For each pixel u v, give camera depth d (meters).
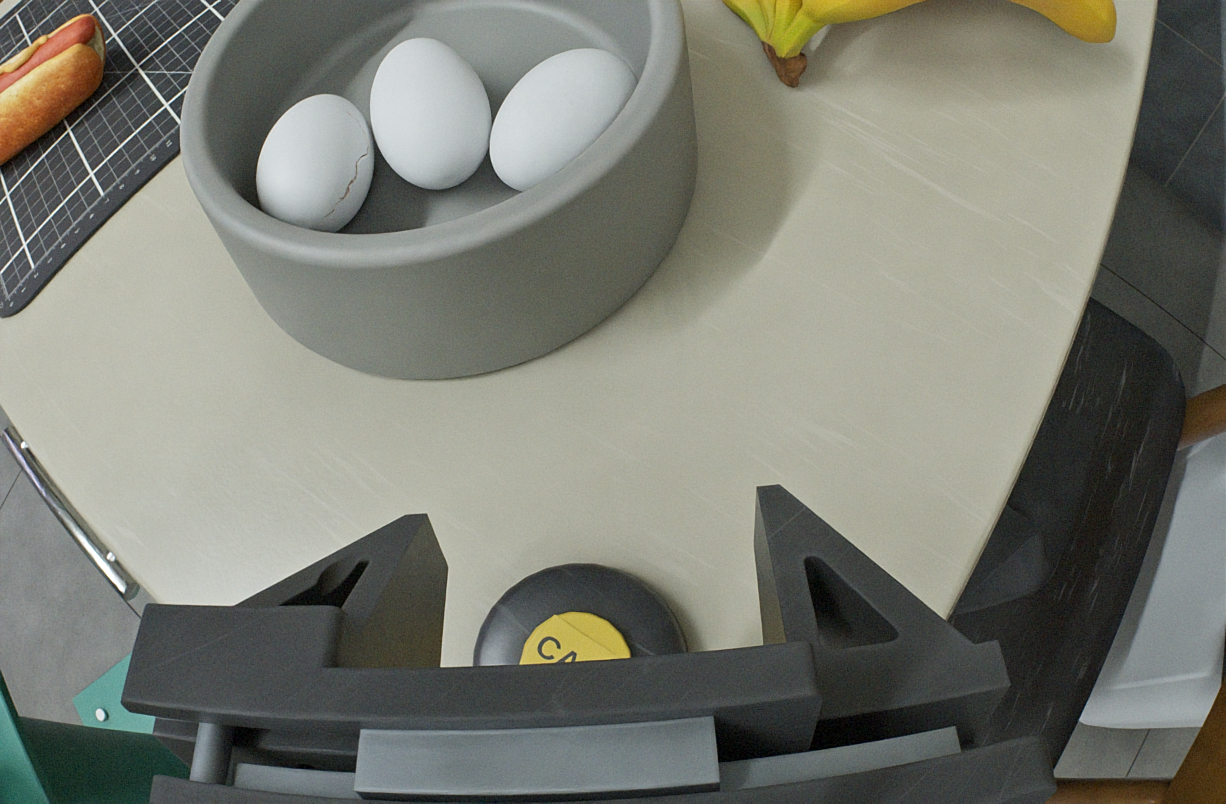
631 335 0.290
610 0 0.296
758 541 0.145
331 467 0.278
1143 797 0.358
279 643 0.095
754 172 0.313
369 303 0.242
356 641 0.103
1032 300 0.287
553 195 0.227
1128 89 0.327
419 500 0.272
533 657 0.233
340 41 0.324
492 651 0.239
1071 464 0.543
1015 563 0.515
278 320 0.286
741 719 0.088
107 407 0.292
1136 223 1.139
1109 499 0.535
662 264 0.299
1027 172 0.308
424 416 0.283
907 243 0.298
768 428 0.275
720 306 0.292
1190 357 1.048
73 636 0.982
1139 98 0.326
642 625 0.240
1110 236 1.131
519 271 0.242
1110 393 0.564
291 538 0.269
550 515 0.268
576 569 0.248
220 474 0.279
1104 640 0.503
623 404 0.281
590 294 0.272
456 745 0.087
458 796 0.083
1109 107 0.322
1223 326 1.064
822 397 0.278
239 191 0.264
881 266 0.295
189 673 0.092
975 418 0.271
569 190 0.228
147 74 0.358
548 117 0.253
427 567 0.141
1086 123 0.318
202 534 0.271
